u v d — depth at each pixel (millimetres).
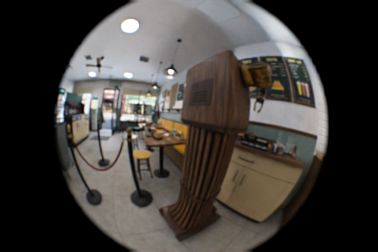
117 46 828
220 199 804
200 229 376
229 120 257
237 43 922
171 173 1476
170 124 2845
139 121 2740
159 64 2122
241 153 709
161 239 229
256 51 757
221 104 275
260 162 543
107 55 943
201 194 359
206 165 371
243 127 335
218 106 286
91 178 493
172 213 492
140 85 3722
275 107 723
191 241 255
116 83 2805
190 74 436
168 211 536
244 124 336
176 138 1326
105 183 632
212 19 515
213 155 330
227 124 260
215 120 296
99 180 595
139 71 2459
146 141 1000
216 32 803
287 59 342
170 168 1638
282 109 637
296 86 378
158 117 4301
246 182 609
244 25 426
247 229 266
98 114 2569
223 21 503
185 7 302
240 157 713
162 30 799
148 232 272
